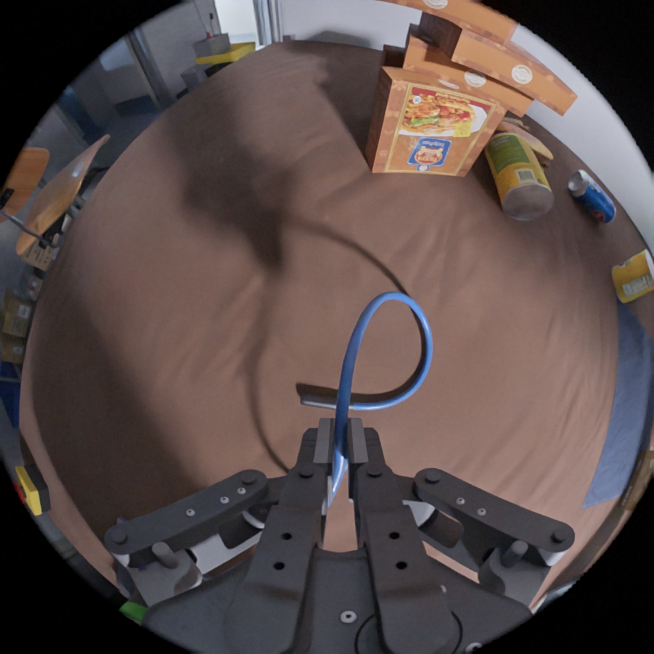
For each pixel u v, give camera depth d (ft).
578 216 0.902
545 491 0.625
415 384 0.693
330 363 0.717
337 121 0.918
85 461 0.599
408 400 0.702
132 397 0.673
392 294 0.589
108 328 0.714
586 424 0.678
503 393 0.708
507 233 0.828
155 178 0.848
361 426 0.346
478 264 0.792
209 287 0.751
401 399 0.683
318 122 0.914
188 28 2.432
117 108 4.133
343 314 0.745
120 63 2.148
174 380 0.692
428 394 0.706
